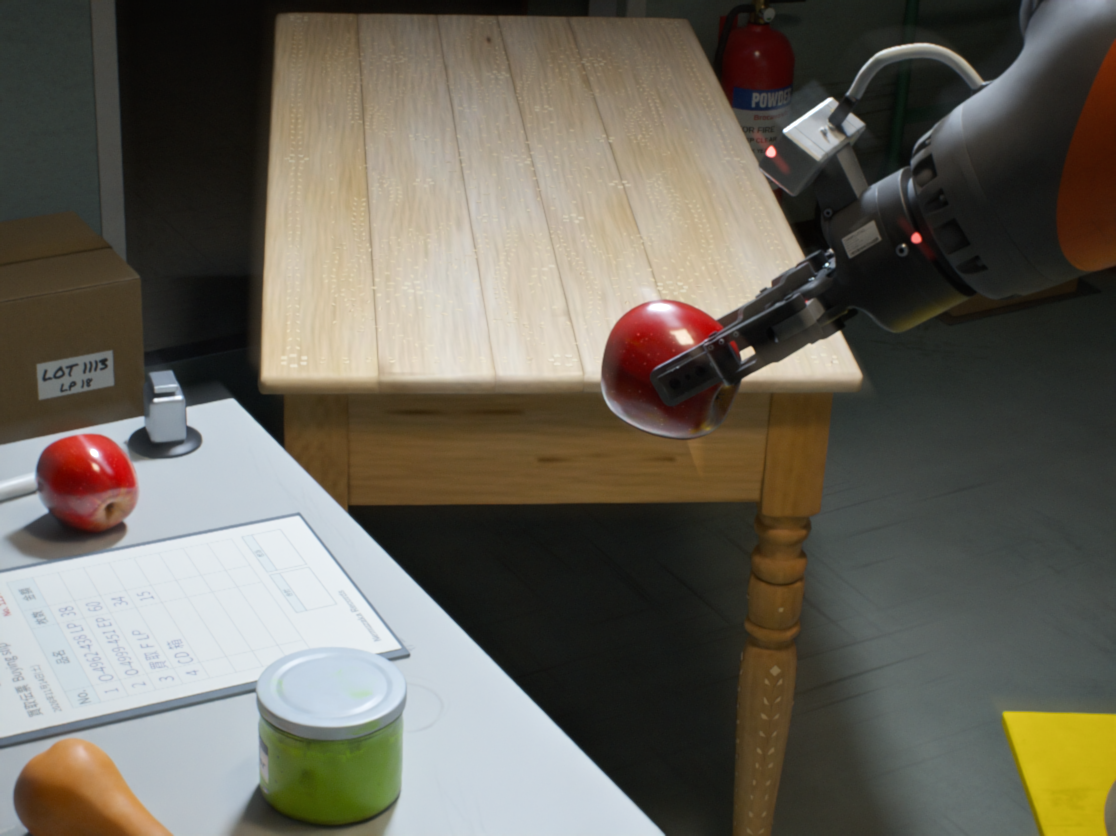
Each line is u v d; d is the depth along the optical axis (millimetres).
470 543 3512
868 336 4263
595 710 3121
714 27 4296
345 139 2872
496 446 2351
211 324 4185
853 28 4468
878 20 4492
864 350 4206
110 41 3686
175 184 4800
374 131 2902
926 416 3973
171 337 4127
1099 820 1680
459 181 2758
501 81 3100
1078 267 1128
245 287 4340
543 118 2974
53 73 3667
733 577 3455
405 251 2557
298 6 5966
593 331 2387
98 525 1781
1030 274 1132
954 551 3555
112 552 1765
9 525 1803
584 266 2541
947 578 3480
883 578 3472
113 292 3497
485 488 2372
